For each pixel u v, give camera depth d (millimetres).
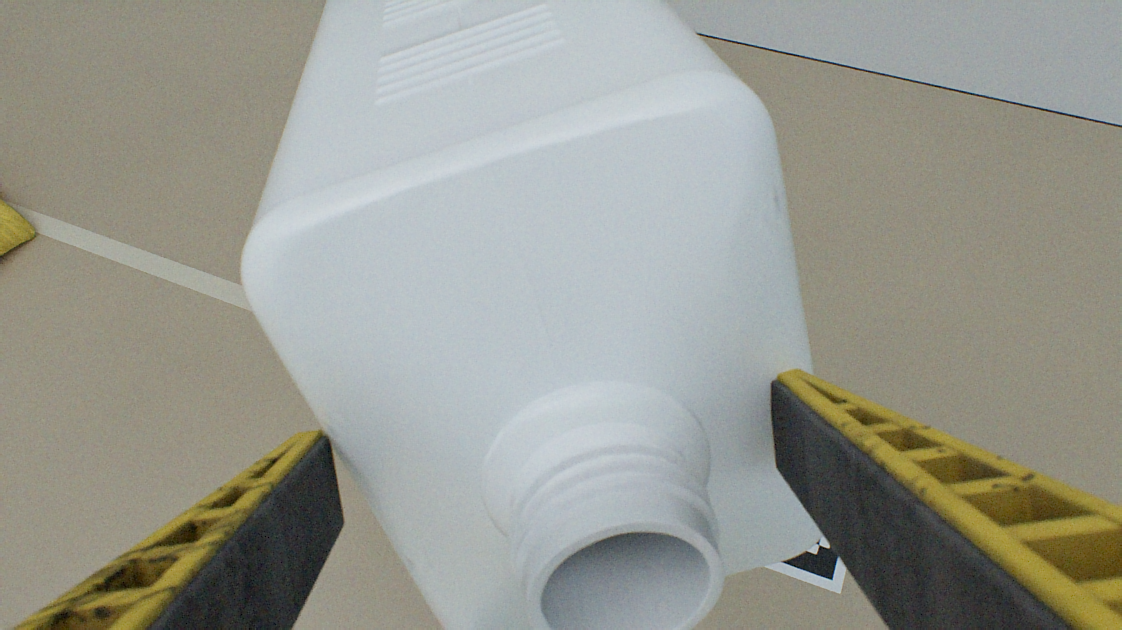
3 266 662
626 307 111
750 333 118
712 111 105
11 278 655
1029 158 640
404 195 107
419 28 157
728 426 123
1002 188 627
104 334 620
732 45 731
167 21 809
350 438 121
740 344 118
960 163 643
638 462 105
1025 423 529
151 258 654
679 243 109
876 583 89
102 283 645
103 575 81
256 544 93
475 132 110
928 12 640
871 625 474
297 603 104
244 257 110
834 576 489
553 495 105
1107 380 540
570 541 98
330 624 497
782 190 114
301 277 108
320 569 114
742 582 491
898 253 604
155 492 550
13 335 626
